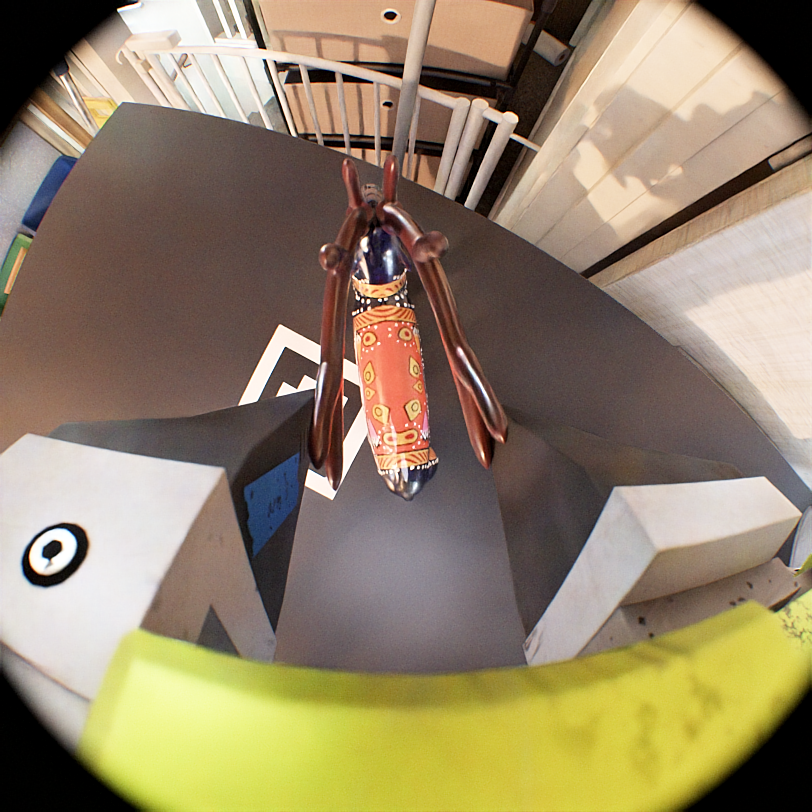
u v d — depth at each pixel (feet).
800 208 0.333
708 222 0.600
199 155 0.712
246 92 4.712
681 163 0.539
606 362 0.792
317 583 0.751
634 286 0.959
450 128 1.358
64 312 0.689
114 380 0.708
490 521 0.776
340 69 1.167
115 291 0.703
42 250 0.672
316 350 0.744
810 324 0.524
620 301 1.085
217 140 0.715
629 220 0.869
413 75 1.058
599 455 0.177
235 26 3.360
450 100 1.192
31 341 0.677
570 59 3.482
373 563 0.759
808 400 0.737
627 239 0.954
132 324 0.710
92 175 0.681
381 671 0.764
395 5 1.210
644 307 1.025
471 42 1.466
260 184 0.728
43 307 0.680
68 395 0.695
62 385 0.692
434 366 0.763
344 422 0.750
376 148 1.742
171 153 0.705
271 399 0.251
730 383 1.044
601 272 1.154
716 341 0.904
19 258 2.459
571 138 0.729
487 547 0.776
